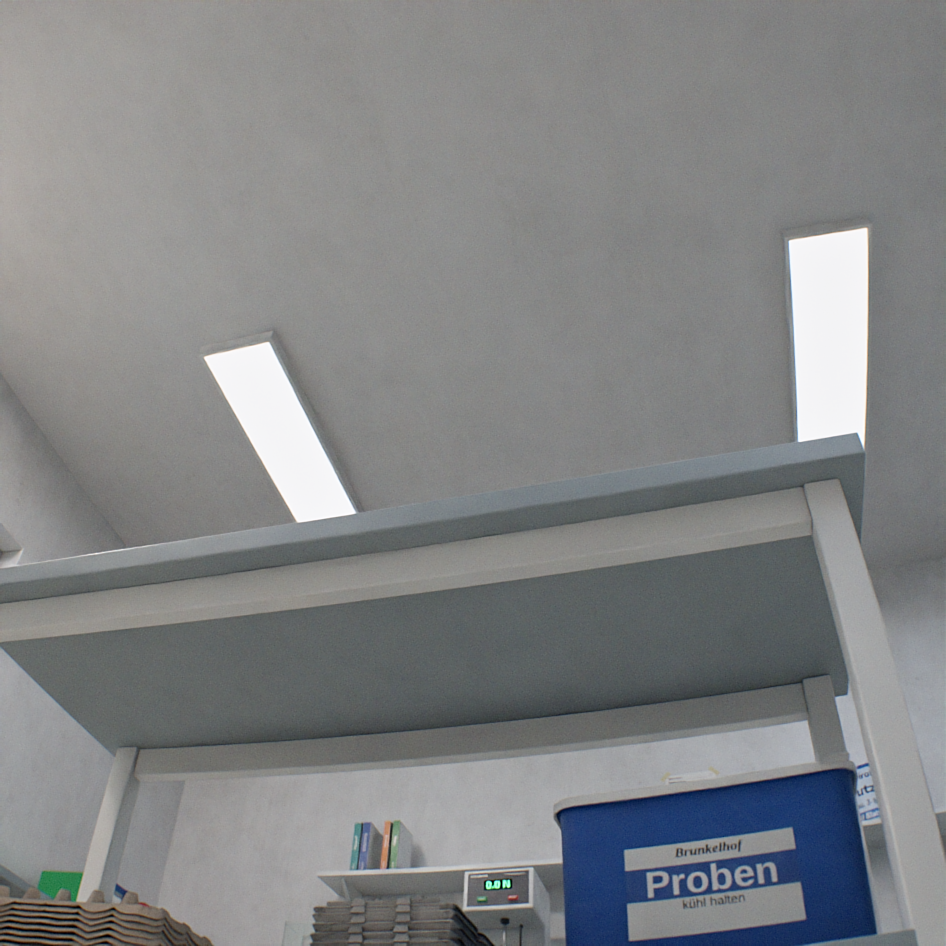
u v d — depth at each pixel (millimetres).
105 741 1452
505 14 2471
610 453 3659
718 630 1161
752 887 772
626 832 848
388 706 1316
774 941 732
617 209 2905
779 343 3247
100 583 1142
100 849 1322
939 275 3000
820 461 948
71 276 3135
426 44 2542
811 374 3282
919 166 2719
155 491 3909
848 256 2925
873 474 3688
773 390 3401
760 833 805
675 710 1270
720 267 3038
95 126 2727
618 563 995
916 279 3019
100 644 1242
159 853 3932
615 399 3464
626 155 2770
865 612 837
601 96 2637
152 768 1425
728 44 2496
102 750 3698
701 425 3538
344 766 1352
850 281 2993
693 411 3490
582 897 815
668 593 1110
